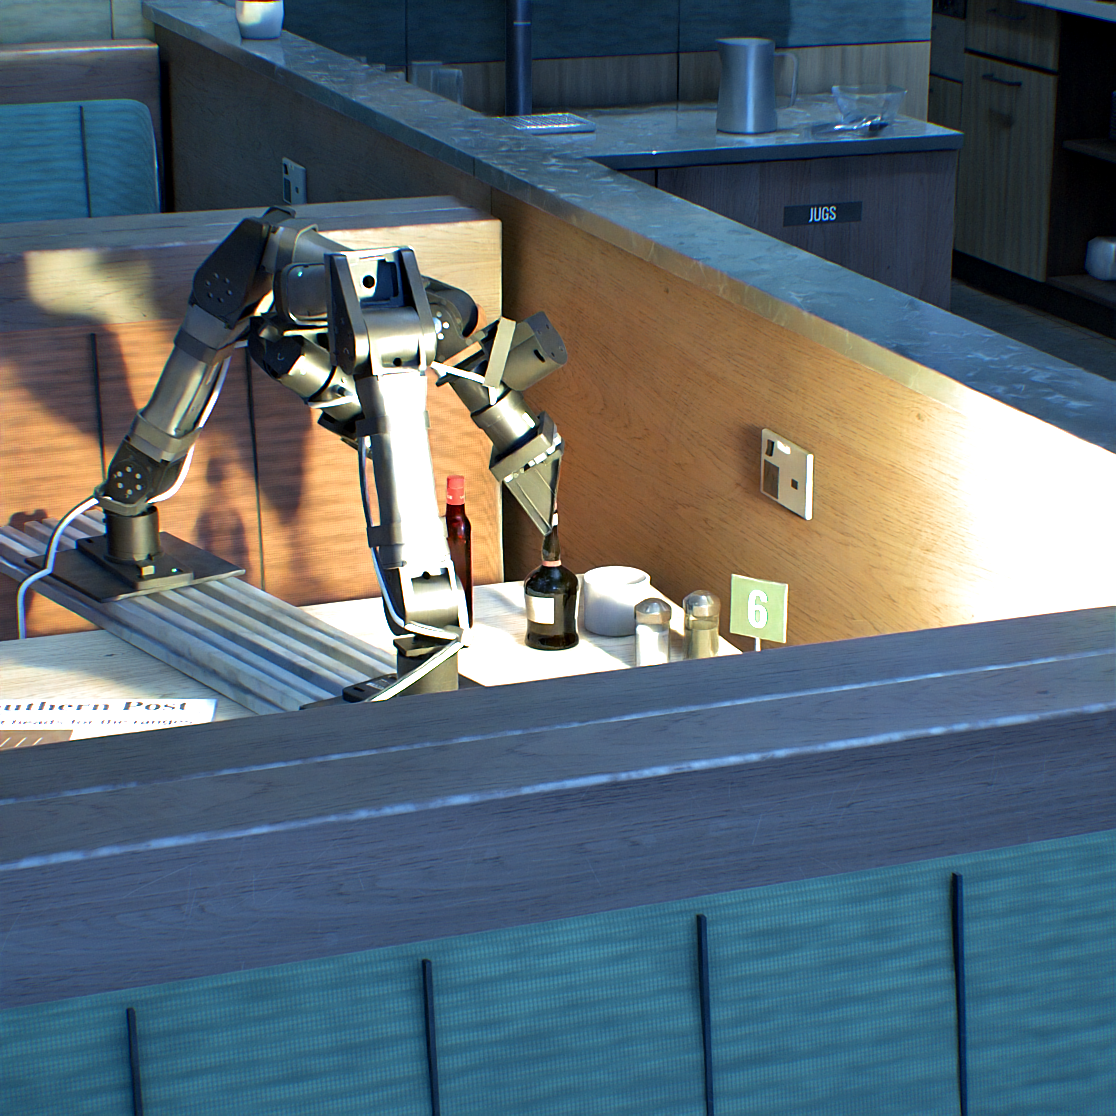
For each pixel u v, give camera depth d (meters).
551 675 3.103
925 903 2.041
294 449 3.749
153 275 3.651
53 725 2.930
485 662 3.142
